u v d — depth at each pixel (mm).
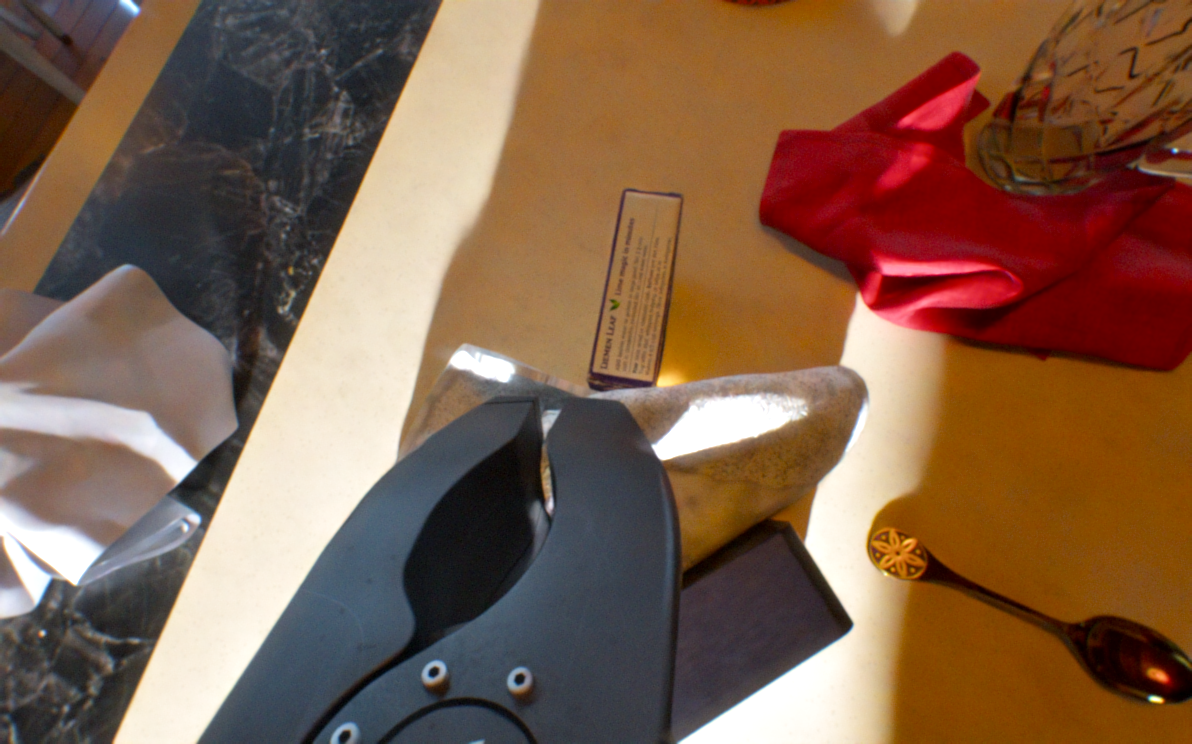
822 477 234
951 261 247
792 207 281
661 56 329
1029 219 268
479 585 130
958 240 267
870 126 302
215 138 327
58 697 250
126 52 349
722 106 318
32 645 257
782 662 179
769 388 204
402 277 299
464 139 320
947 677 237
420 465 118
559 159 314
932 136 288
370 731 72
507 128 321
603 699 74
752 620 182
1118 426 261
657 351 207
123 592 261
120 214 316
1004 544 249
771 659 179
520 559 147
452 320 291
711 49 328
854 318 281
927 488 257
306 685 77
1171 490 252
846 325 280
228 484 273
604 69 328
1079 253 261
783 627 182
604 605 86
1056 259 260
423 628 100
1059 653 237
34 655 256
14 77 1504
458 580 119
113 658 254
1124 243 275
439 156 318
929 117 288
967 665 238
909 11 329
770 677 178
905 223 275
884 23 327
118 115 337
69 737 246
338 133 324
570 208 305
